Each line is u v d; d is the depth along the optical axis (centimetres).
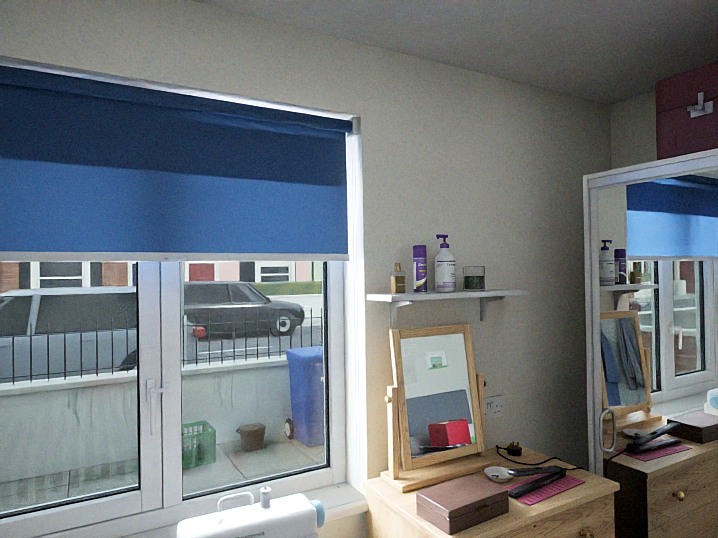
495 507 137.5
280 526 120.4
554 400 213.3
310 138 165.2
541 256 210.7
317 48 160.1
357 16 150.9
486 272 194.9
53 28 124.0
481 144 194.7
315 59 159.7
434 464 170.7
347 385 178.4
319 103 160.1
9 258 122.8
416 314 177.9
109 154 135.1
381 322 170.5
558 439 214.1
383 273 171.2
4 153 123.4
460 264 188.4
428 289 180.7
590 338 174.8
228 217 150.7
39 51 122.5
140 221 138.5
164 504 149.1
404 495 152.1
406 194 176.5
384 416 170.5
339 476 178.3
